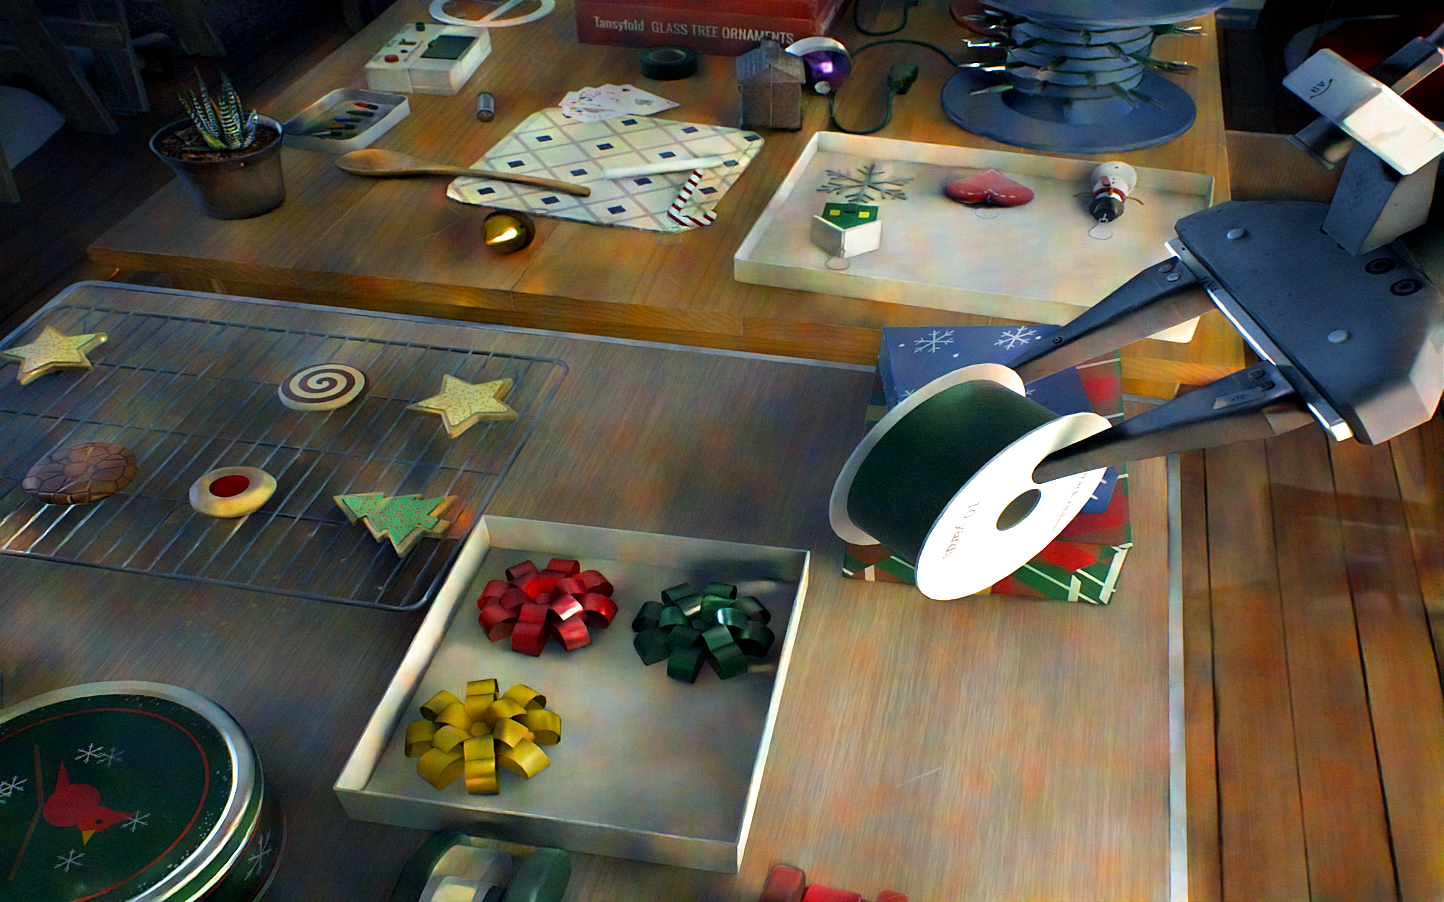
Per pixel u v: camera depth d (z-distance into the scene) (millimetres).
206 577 723
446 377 830
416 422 832
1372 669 1532
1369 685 1513
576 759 622
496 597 704
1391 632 1578
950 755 627
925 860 582
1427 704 1491
